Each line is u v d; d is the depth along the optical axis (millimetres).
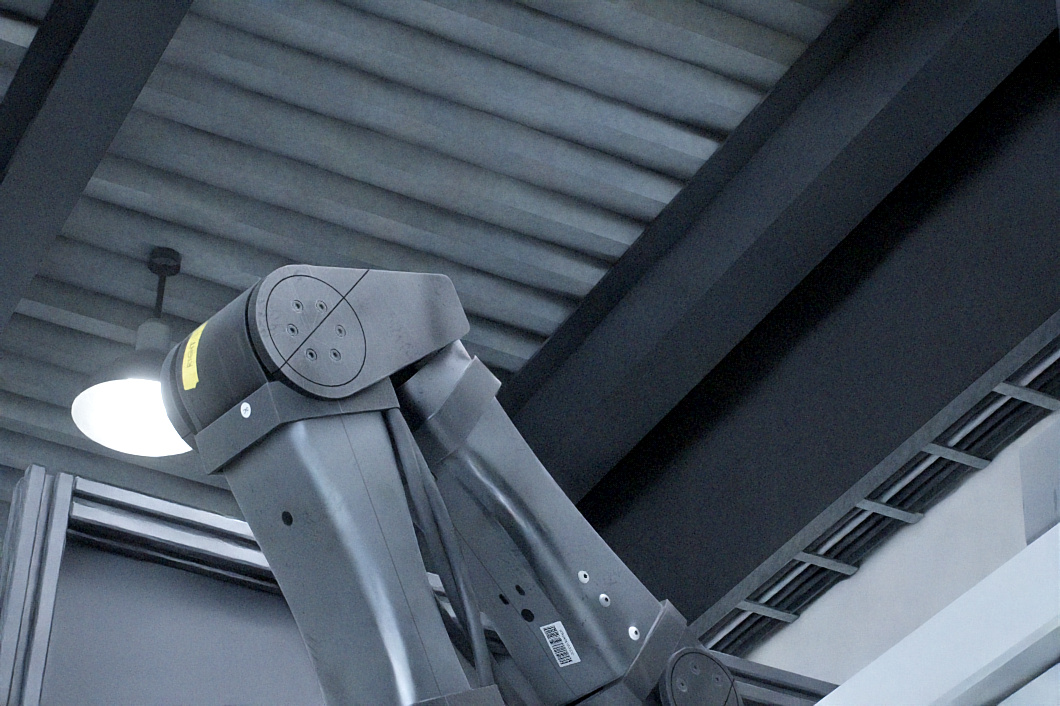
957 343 6718
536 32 7088
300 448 1142
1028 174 6626
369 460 1160
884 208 7293
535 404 8462
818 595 7025
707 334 7410
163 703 1652
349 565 1137
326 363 1159
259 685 1689
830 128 7028
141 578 1688
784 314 7686
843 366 7257
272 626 1715
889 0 6882
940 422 6320
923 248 7023
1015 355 6089
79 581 1667
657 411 7747
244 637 1702
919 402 6813
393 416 1180
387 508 1155
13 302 7404
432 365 1213
